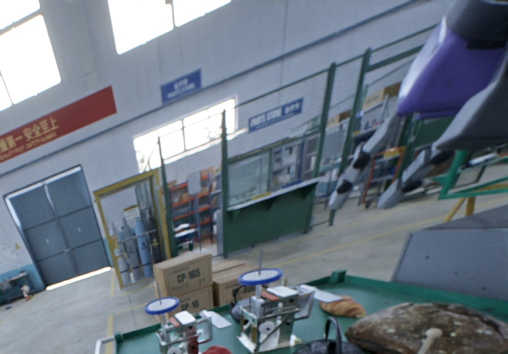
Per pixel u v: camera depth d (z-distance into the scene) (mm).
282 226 4240
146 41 5871
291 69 6119
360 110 4964
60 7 5499
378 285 607
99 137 6801
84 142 6857
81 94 6305
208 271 2014
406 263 628
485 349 316
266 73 6151
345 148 3636
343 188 227
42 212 8136
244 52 5941
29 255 8593
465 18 125
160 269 2036
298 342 507
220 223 4203
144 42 5879
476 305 442
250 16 5623
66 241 8646
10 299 9006
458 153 1953
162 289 2197
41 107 6431
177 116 6582
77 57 5936
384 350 399
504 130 110
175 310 2149
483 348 316
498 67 116
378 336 398
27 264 8776
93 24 5647
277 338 546
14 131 6692
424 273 595
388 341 385
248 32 5760
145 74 6122
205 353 479
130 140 6851
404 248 625
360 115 4646
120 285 4833
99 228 8134
